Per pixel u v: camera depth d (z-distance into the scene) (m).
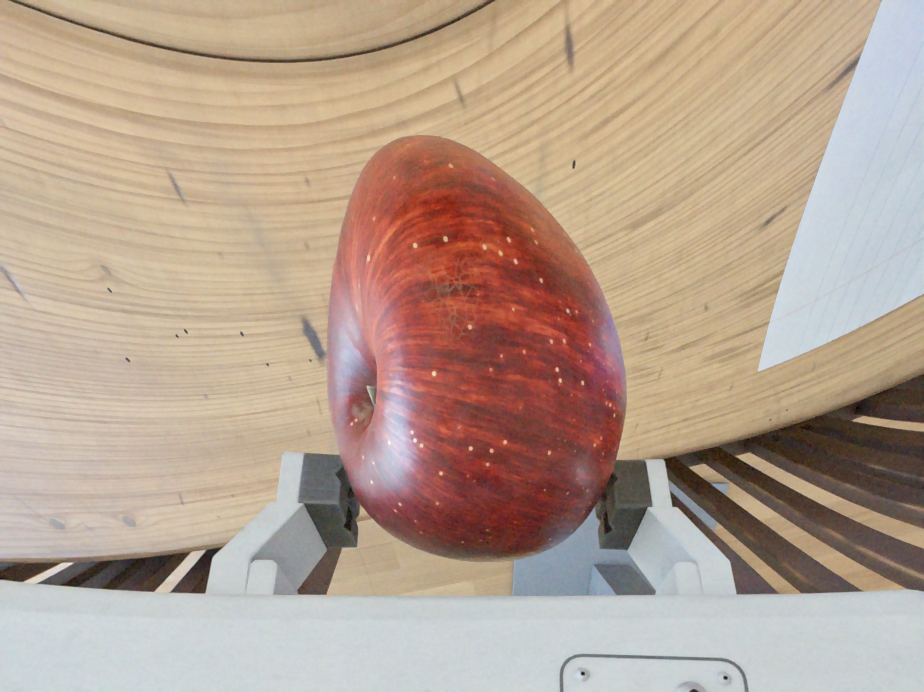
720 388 0.410
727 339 0.395
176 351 0.375
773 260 0.381
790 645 0.100
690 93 0.348
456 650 0.097
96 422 0.395
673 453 0.432
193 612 0.097
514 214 0.091
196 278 0.360
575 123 0.344
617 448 0.111
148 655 0.093
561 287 0.093
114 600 0.097
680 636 0.100
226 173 0.345
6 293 0.370
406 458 0.093
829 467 0.482
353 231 0.092
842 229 0.382
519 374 0.088
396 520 0.107
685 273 0.375
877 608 0.104
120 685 0.091
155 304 0.366
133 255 0.358
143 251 0.357
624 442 0.423
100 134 0.344
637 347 0.390
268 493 0.420
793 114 0.359
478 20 0.332
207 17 0.331
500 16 0.332
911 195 0.384
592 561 1.247
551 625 0.099
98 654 0.093
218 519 0.429
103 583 0.485
